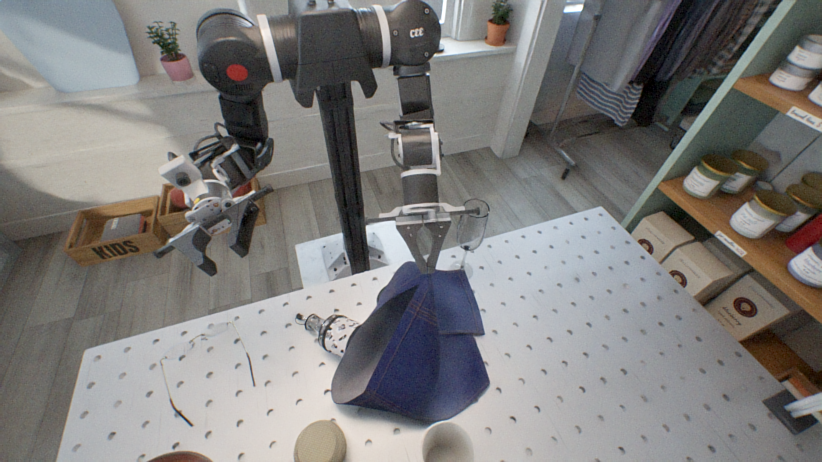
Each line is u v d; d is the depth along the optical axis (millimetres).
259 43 536
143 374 655
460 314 737
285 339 708
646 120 2116
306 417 615
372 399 564
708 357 711
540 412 632
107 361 668
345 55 582
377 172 2191
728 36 1841
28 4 1248
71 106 1410
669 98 2544
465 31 1903
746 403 654
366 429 606
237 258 1718
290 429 602
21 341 1412
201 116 1637
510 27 1925
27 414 1240
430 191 517
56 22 1299
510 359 695
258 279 1642
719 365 701
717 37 1828
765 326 941
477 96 2093
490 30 1853
